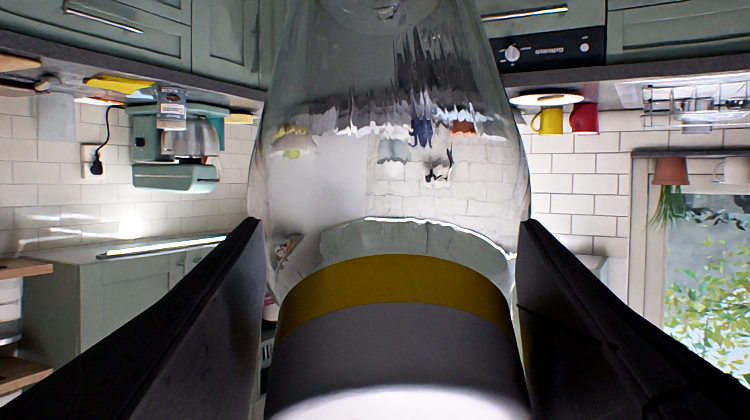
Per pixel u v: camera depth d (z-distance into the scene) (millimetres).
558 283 73
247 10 1756
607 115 1889
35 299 1664
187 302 68
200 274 74
